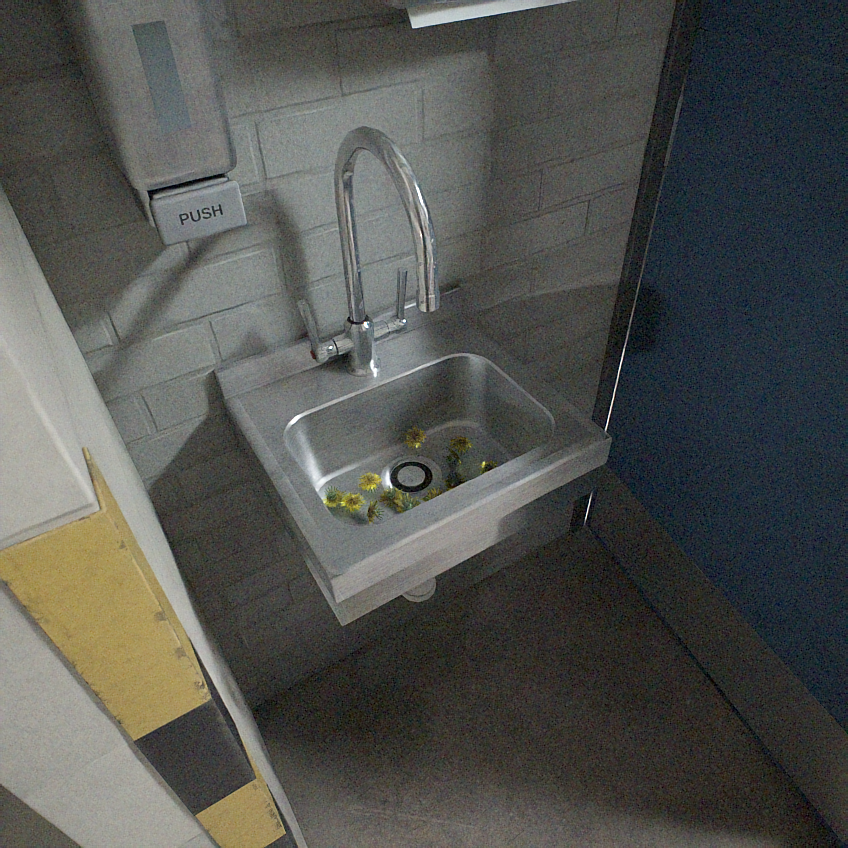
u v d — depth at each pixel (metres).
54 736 0.384
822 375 0.950
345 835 1.253
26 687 0.349
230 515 1.060
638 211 1.148
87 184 0.675
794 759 1.254
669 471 1.359
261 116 0.727
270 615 1.275
